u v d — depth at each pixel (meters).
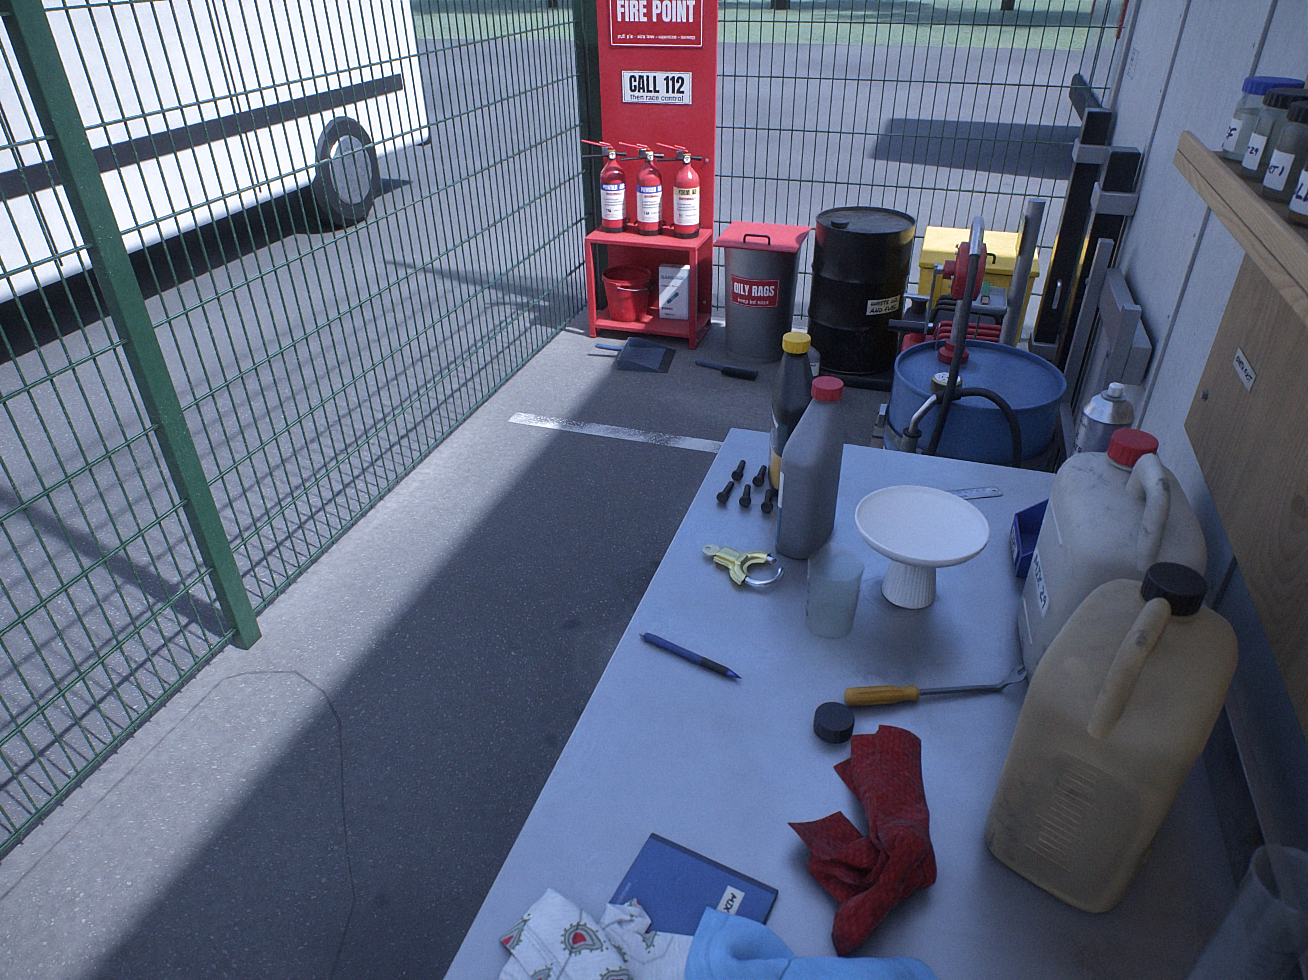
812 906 0.756
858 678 0.988
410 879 1.672
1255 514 0.965
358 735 1.980
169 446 1.888
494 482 2.897
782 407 1.224
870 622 1.068
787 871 0.785
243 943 1.565
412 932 1.581
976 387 1.832
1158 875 0.773
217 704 2.066
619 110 3.619
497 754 1.928
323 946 1.560
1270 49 1.262
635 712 0.951
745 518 1.264
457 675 2.138
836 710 0.922
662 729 0.930
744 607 1.097
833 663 1.010
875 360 3.446
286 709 2.050
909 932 0.734
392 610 2.350
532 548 2.580
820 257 3.328
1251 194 0.785
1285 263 0.674
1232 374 1.106
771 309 3.517
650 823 0.831
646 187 3.580
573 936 0.712
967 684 0.977
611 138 3.693
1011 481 1.337
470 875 1.677
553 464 2.990
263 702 2.070
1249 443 1.015
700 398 3.398
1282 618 0.859
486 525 2.685
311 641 2.250
